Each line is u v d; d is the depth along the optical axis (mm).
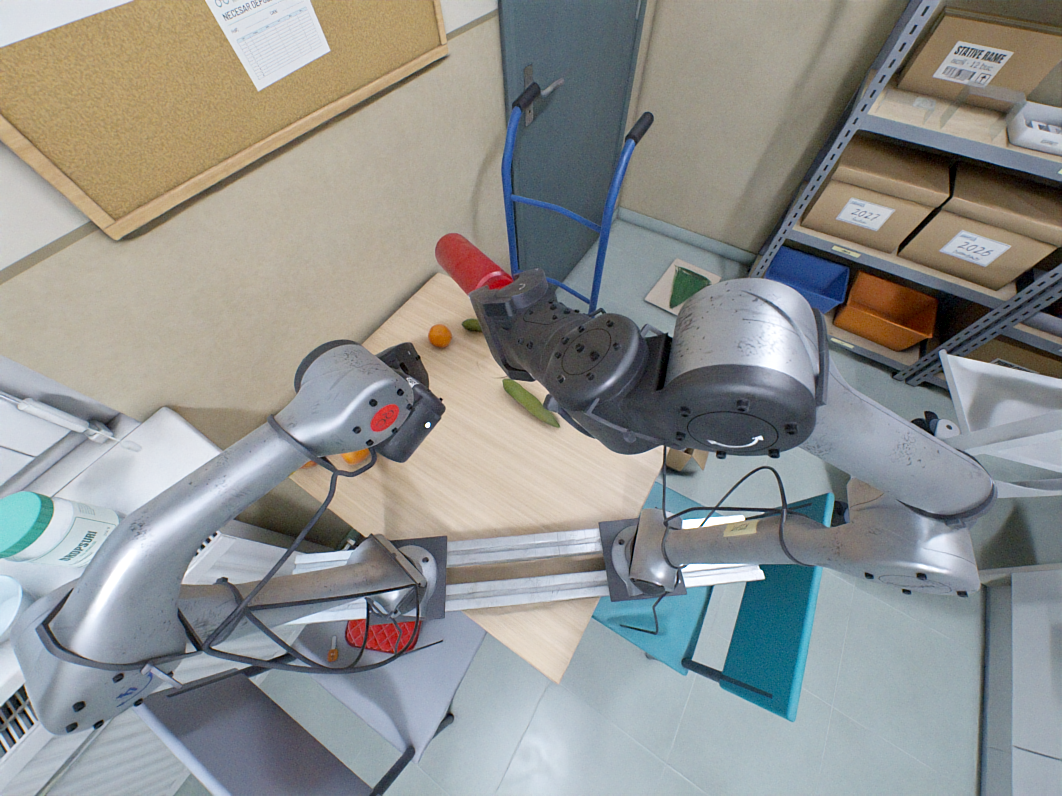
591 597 678
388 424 298
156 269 557
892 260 1431
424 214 978
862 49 1335
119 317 545
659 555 532
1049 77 1160
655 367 199
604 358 203
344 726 1148
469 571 702
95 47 410
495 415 868
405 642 859
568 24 1122
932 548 238
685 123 1812
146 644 223
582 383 204
